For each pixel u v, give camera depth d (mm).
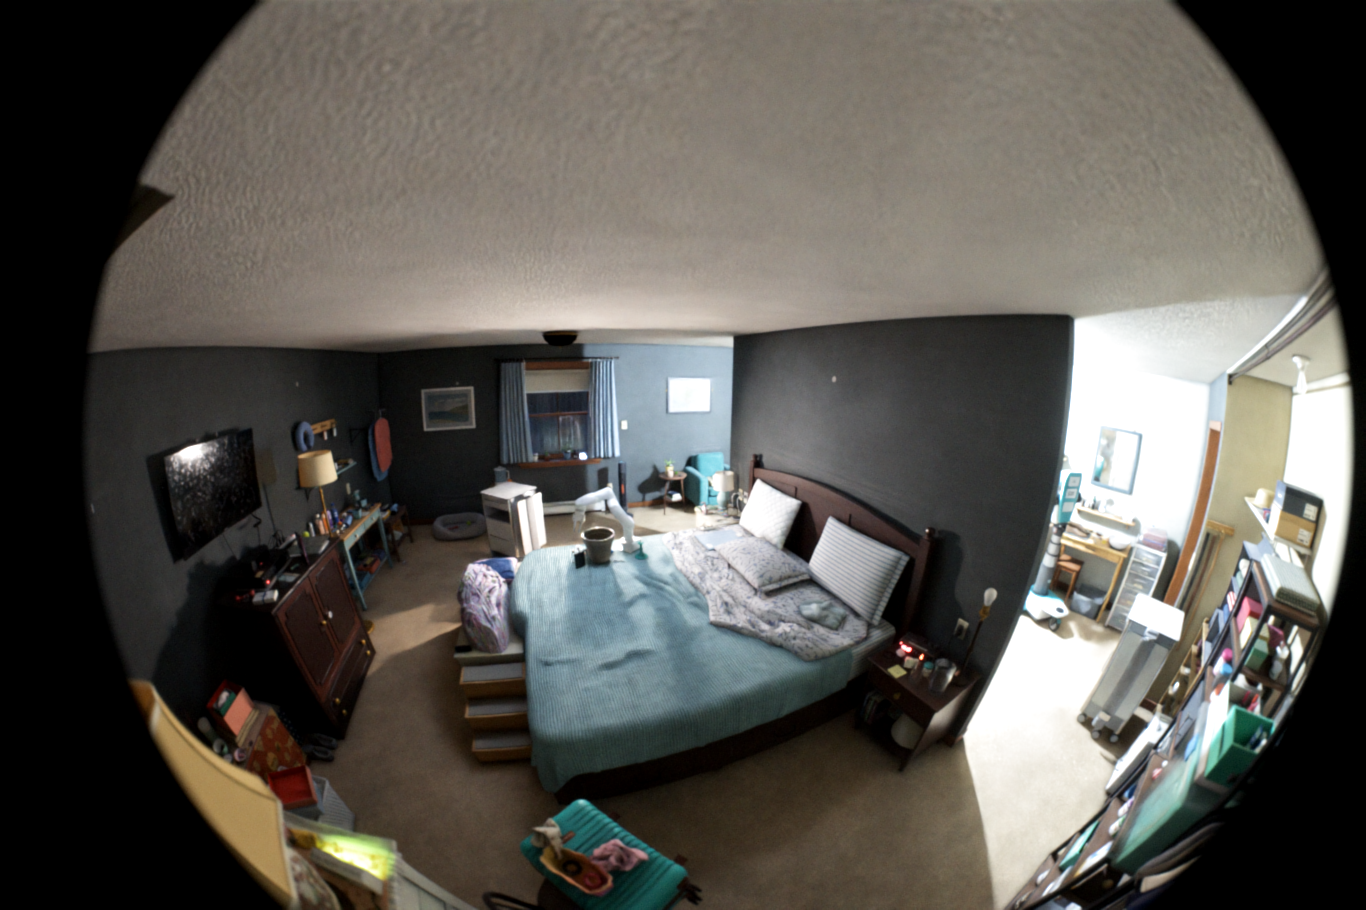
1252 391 641
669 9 201
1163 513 1929
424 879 307
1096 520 2661
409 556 3518
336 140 235
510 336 3496
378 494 3731
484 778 1313
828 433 2699
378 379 3839
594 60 268
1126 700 1029
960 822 1039
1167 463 1913
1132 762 666
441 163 409
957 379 1715
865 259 1010
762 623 2056
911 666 1651
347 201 403
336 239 530
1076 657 1955
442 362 4217
